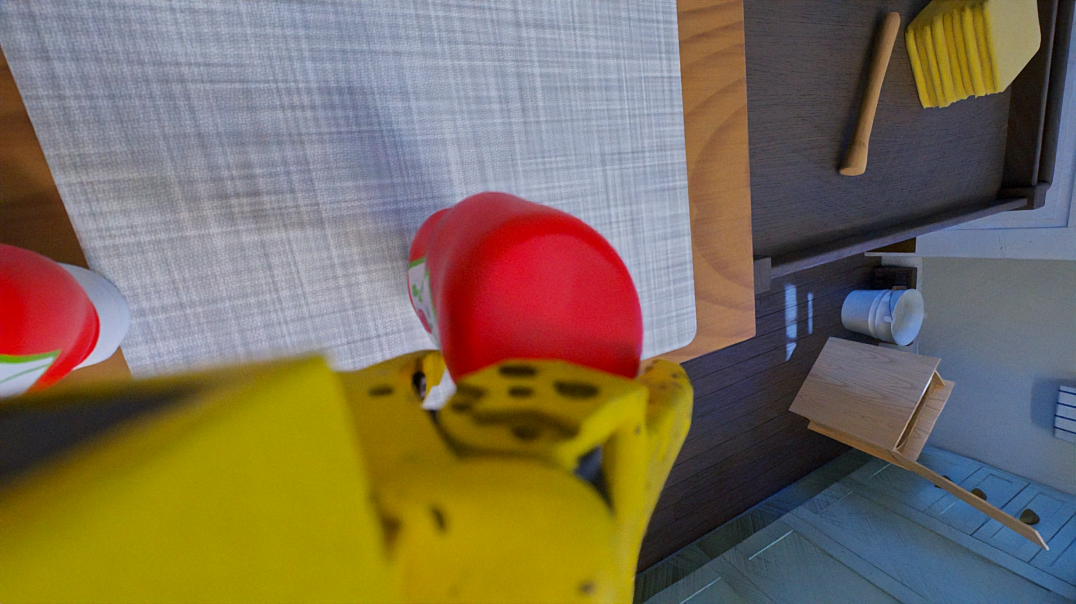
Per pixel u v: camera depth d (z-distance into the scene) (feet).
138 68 0.555
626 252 0.933
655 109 0.910
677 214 0.979
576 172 0.851
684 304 1.029
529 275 0.304
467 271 0.287
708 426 5.441
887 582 4.490
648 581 5.172
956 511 5.275
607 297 0.336
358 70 0.663
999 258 4.956
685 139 0.964
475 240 0.297
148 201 0.579
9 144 0.520
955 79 1.799
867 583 4.539
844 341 6.062
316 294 0.684
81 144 0.543
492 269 0.288
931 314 6.184
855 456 6.839
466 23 0.720
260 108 0.617
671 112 0.929
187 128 0.585
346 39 0.650
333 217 0.678
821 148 1.703
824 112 1.679
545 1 0.773
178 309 0.611
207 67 0.585
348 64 0.656
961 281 5.779
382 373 0.184
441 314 0.301
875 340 6.711
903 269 6.185
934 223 1.922
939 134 2.061
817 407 5.816
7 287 0.364
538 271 0.307
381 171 0.698
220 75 0.592
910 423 5.432
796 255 1.638
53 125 0.530
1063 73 2.298
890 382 5.317
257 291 0.649
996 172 2.369
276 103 0.624
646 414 0.245
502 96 0.765
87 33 0.531
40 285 0.393
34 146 0.530
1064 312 4.970
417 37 0.691
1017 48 1.718
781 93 1.562
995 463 5.901
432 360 0.400
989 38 1.636
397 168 0.708
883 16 1.714
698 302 1.057
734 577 4.821
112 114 0.551
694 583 4.824
